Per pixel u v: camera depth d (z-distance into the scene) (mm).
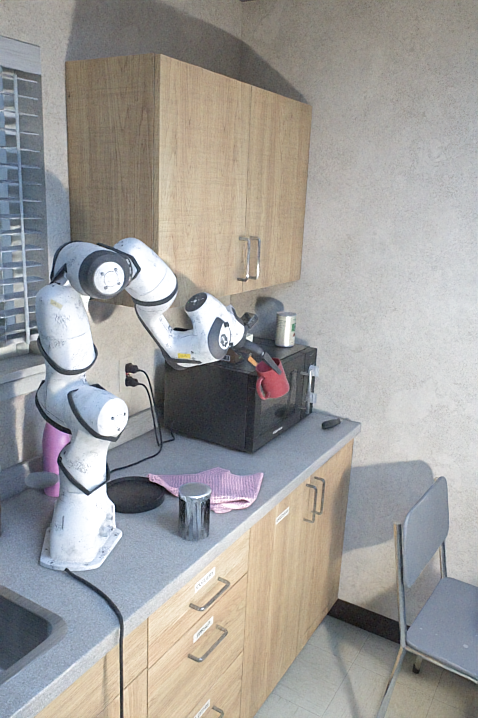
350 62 2103
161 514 1622
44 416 1431
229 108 1745
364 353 2293
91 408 1339
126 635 1225
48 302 1270
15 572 1353
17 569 1364
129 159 1567
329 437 2191
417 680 2283
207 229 1755
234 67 2291
